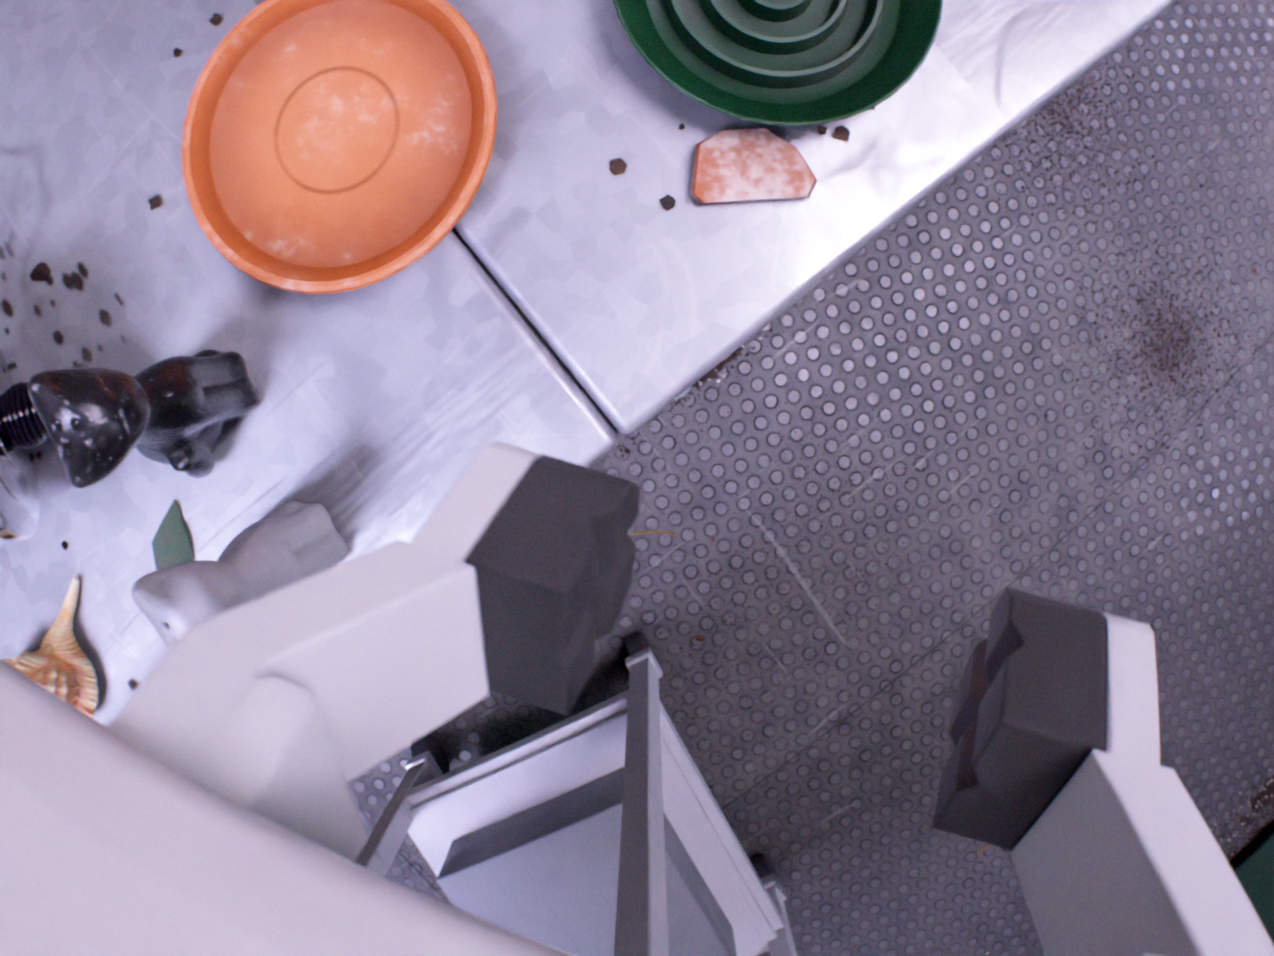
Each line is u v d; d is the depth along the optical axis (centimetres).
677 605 127.4
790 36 32.8
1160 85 118.4
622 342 34.5
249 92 32.2
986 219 121.3
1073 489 125.1
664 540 126.5
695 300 34.4
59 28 33.2
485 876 98.3
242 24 31.1
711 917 101.1
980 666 8.1
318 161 32.5
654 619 127.7
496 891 98.5
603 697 129.0
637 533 126.2
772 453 125.1
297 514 33.5
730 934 105.7
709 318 34.4
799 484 125.5
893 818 130.7
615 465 125.5
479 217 34.1
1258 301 121.6
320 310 34.5
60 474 35.3
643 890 62.4
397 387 34.8
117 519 35.5
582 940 99.1
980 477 125.1
